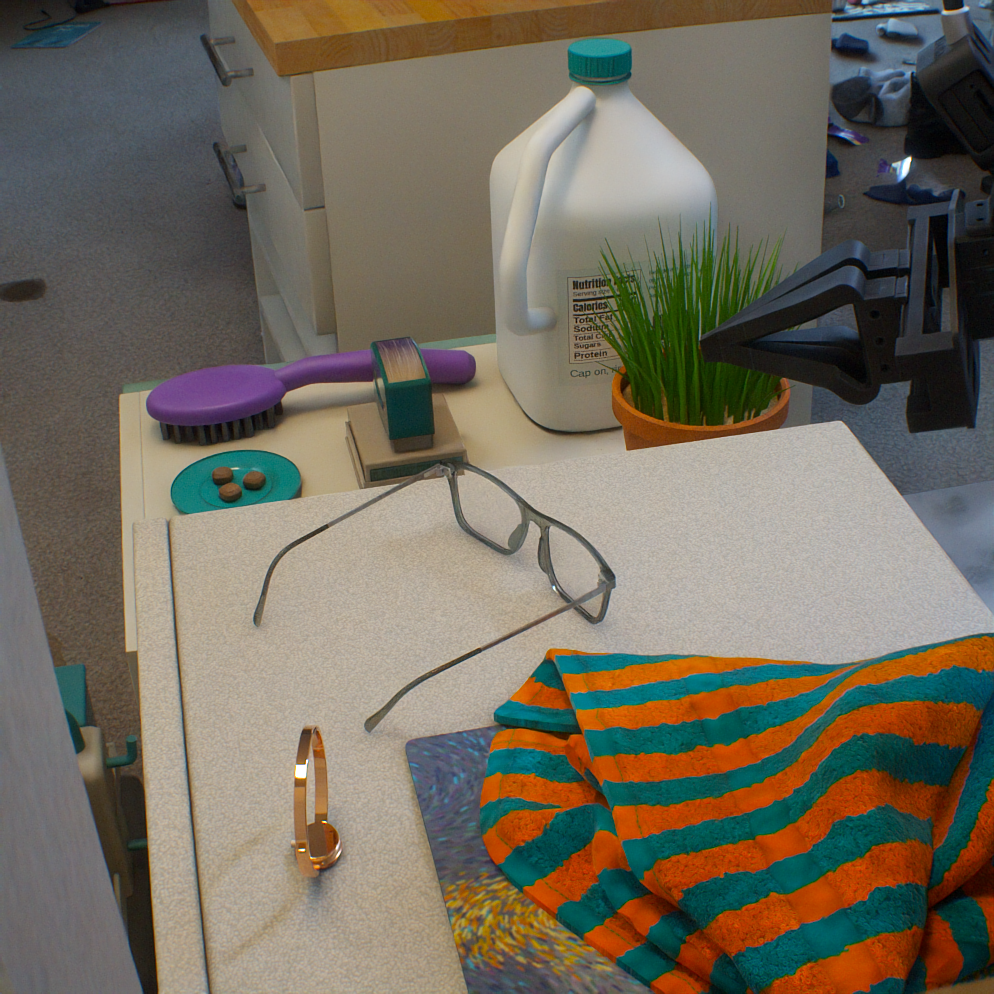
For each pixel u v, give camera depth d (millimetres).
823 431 933
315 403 1193
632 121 1064
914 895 559
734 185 1872
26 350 3119
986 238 600
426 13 1695
